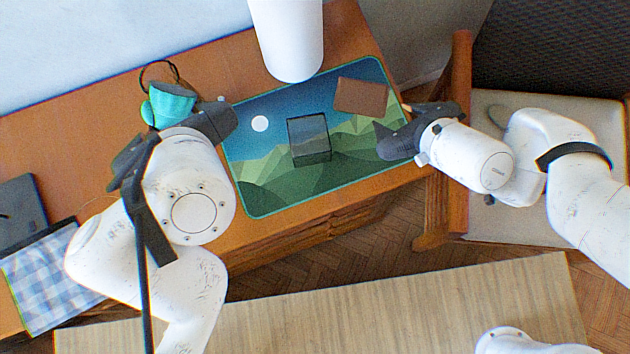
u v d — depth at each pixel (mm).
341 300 944
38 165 957
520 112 641
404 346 925
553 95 1320
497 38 1164
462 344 925
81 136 969
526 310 938
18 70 877
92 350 925
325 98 983
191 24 944
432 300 943
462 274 954
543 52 1198
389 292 947
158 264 393
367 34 1016
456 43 1170
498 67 1271
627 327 1593
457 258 1646
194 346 409
